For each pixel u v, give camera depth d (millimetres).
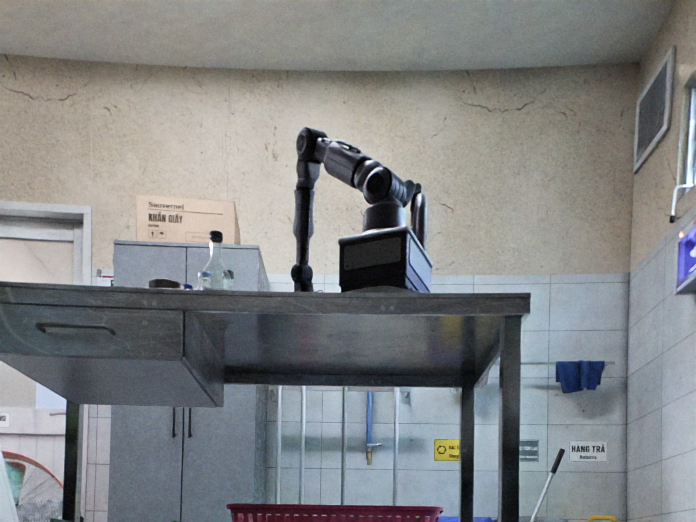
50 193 3914
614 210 3866
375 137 3911
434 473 3786
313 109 3925
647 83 3795
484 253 3863
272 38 3738
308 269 1981
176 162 3917
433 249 3868
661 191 3530
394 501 3506
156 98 3939
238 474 3337
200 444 3348
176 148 3922
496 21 3626
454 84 3922
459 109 3913
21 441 3933
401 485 3784
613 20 3648
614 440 3784
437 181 3891
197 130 3926
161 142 3925
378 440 3802
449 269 3860
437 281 3853
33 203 3904
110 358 1510
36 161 3926
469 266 3860
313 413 3816
